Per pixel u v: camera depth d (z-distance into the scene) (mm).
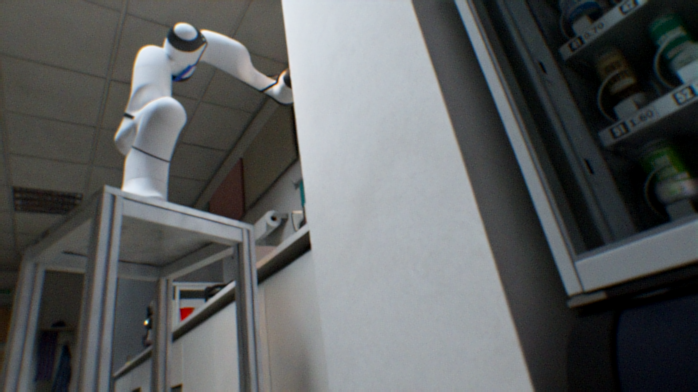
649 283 452
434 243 698
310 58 1184
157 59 1247
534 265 649
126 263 1156
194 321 1935
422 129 759
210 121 3284
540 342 571
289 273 1171
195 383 1765
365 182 885
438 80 745
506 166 742
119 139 1180
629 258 472
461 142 691
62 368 5222
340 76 1030
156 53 1258
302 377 1041
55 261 1010
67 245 906
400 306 746
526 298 598
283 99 1561
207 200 4134
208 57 1397
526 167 600
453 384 626
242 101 3124
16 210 4095
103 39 2420
